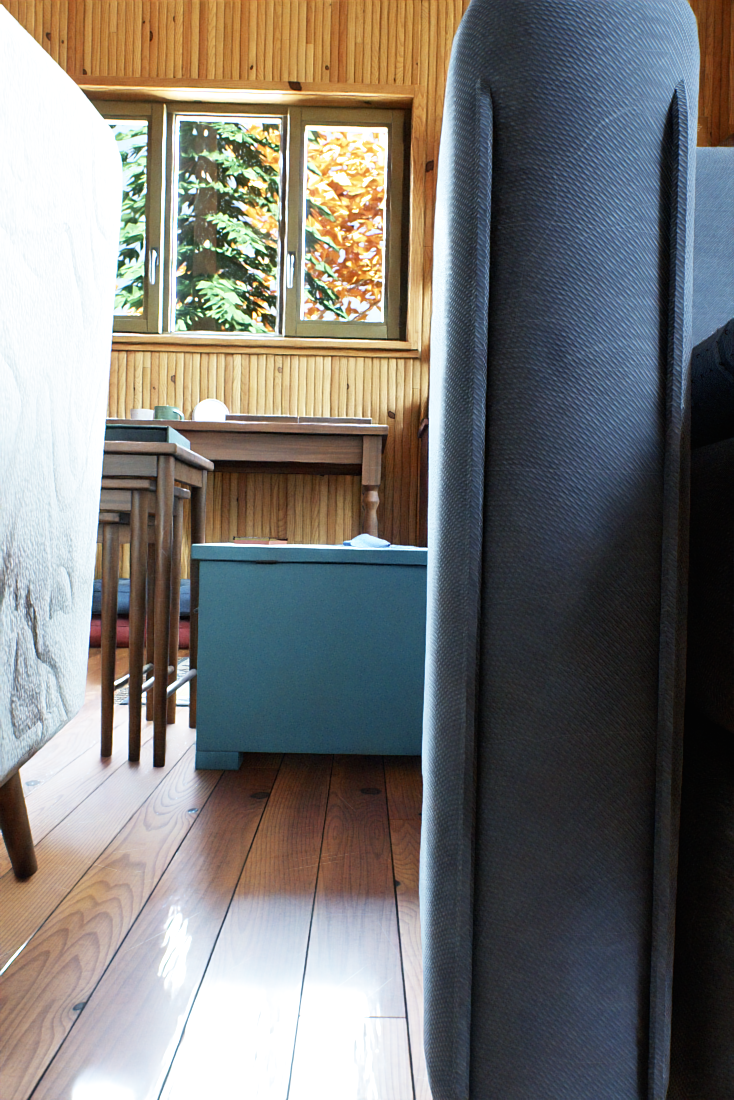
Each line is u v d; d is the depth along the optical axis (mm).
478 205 314
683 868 355
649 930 317
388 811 1249
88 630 960
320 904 925
